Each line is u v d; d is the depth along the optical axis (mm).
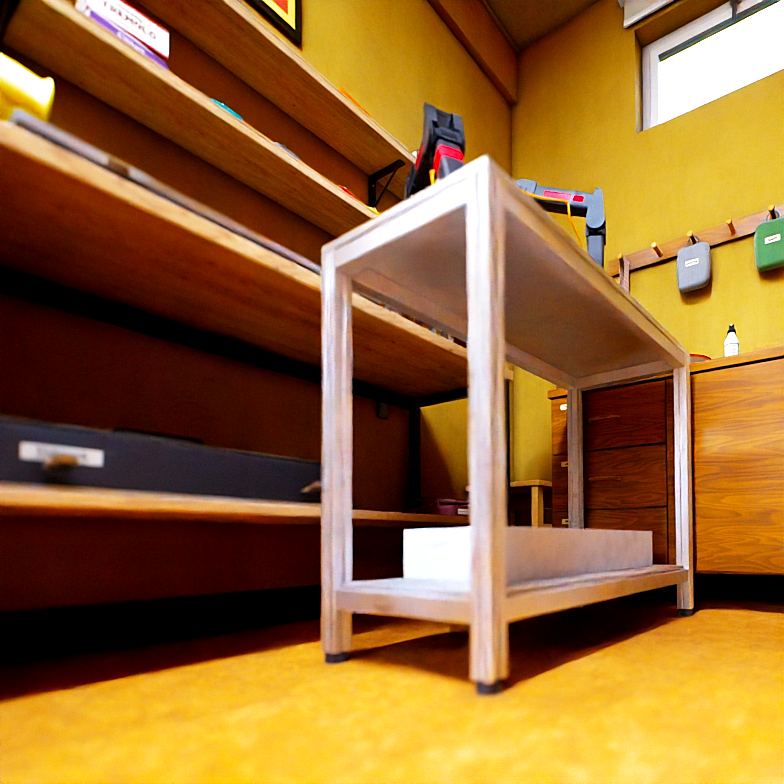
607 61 2237
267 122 1440
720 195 1976
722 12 2071
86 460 779
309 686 800
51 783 480
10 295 991
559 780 476
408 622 1438
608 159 2227
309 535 1525
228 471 957
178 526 1230
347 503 969
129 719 656
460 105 2168
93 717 665
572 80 2327
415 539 1016
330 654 946
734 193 1949
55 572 1039
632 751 540
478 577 749
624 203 2184
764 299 1887
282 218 1473
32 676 879
